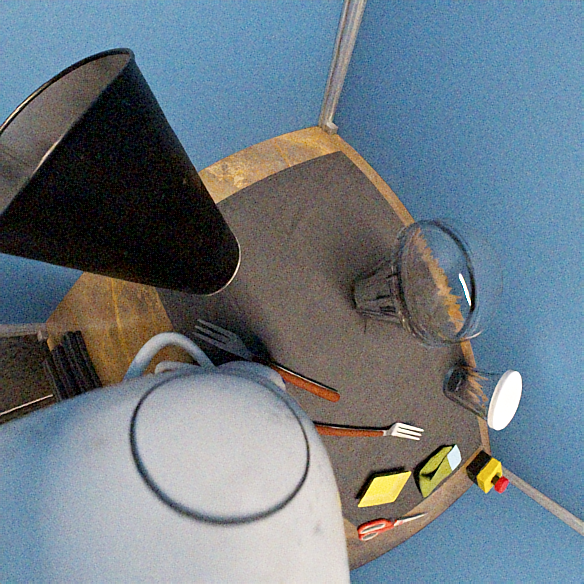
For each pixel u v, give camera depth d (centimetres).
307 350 21.1
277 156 23.4
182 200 7.4
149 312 20.4
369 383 21.2
